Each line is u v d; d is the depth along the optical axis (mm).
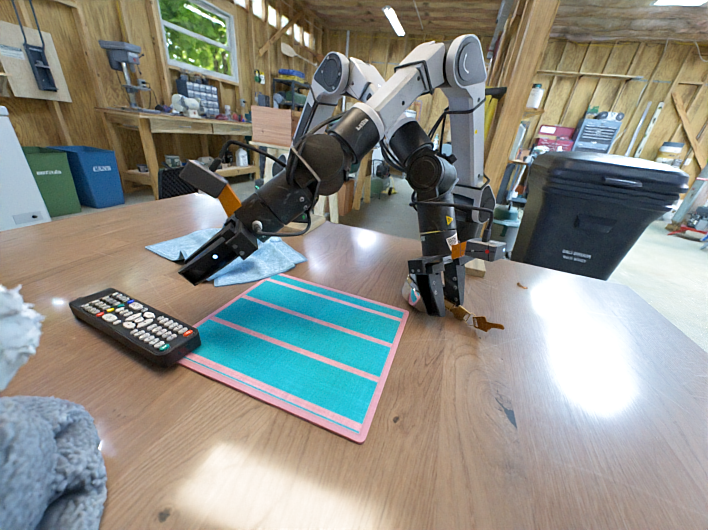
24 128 2388
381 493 219
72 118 2664
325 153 332
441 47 364
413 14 5291
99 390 269
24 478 148
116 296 363
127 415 251
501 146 1488
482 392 320
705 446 290
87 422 211
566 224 1521
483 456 254
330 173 330
